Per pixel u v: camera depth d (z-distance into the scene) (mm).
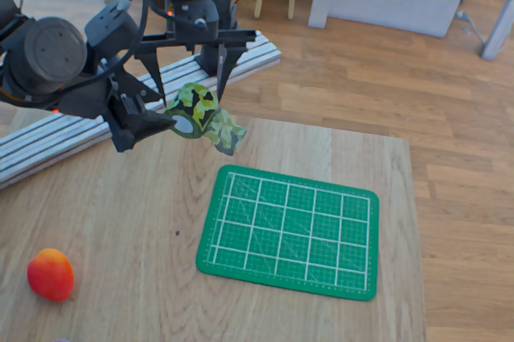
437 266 1827
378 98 2358
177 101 598
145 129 544
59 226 778
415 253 821
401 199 888
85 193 823
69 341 666
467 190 2072
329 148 943
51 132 858
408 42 2675
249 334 708
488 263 1855
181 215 819
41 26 384
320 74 2415
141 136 536
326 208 855
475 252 1881
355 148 950
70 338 669
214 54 955
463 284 1788
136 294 725
